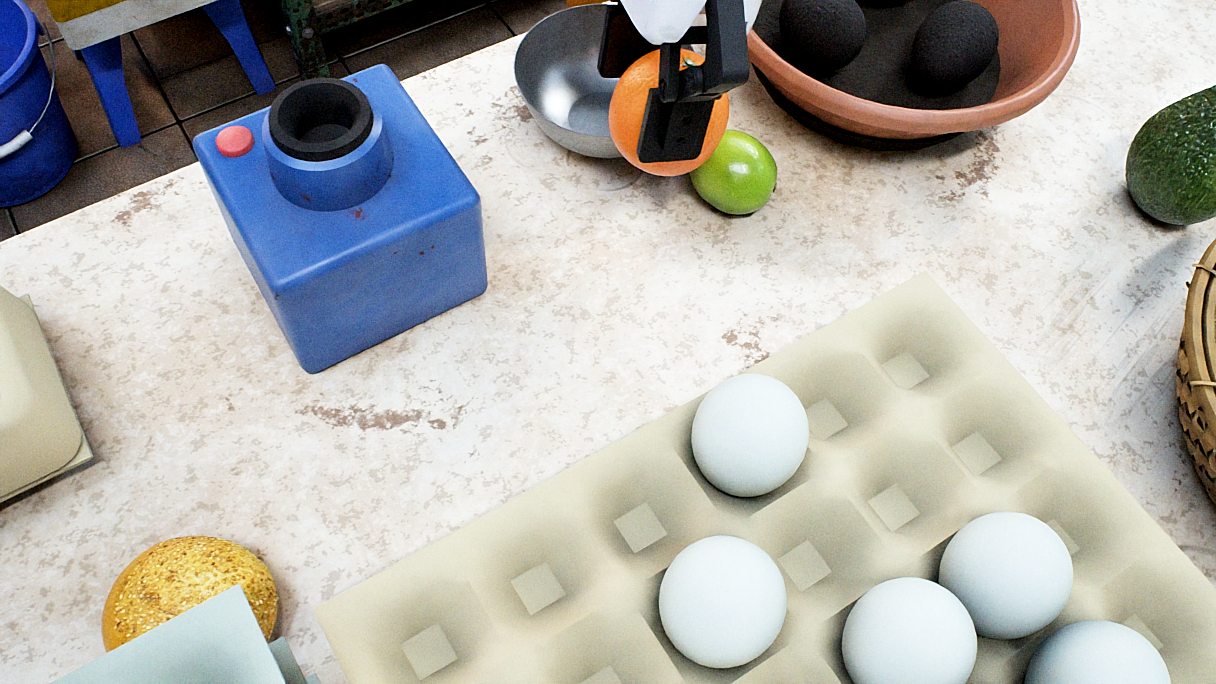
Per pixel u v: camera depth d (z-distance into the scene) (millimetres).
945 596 347
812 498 408
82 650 447
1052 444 425
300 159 453
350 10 1594
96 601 458
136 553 471
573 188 600
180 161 1639
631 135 495
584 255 575
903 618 340
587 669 381
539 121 575
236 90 1727
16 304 486
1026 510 416
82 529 476
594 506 406
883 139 607
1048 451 424
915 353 465
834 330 446
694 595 343
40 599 457
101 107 1690
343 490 494
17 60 1399
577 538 394
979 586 358
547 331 547
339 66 1768
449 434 513
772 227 593
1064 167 631
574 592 395
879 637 342
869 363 439
